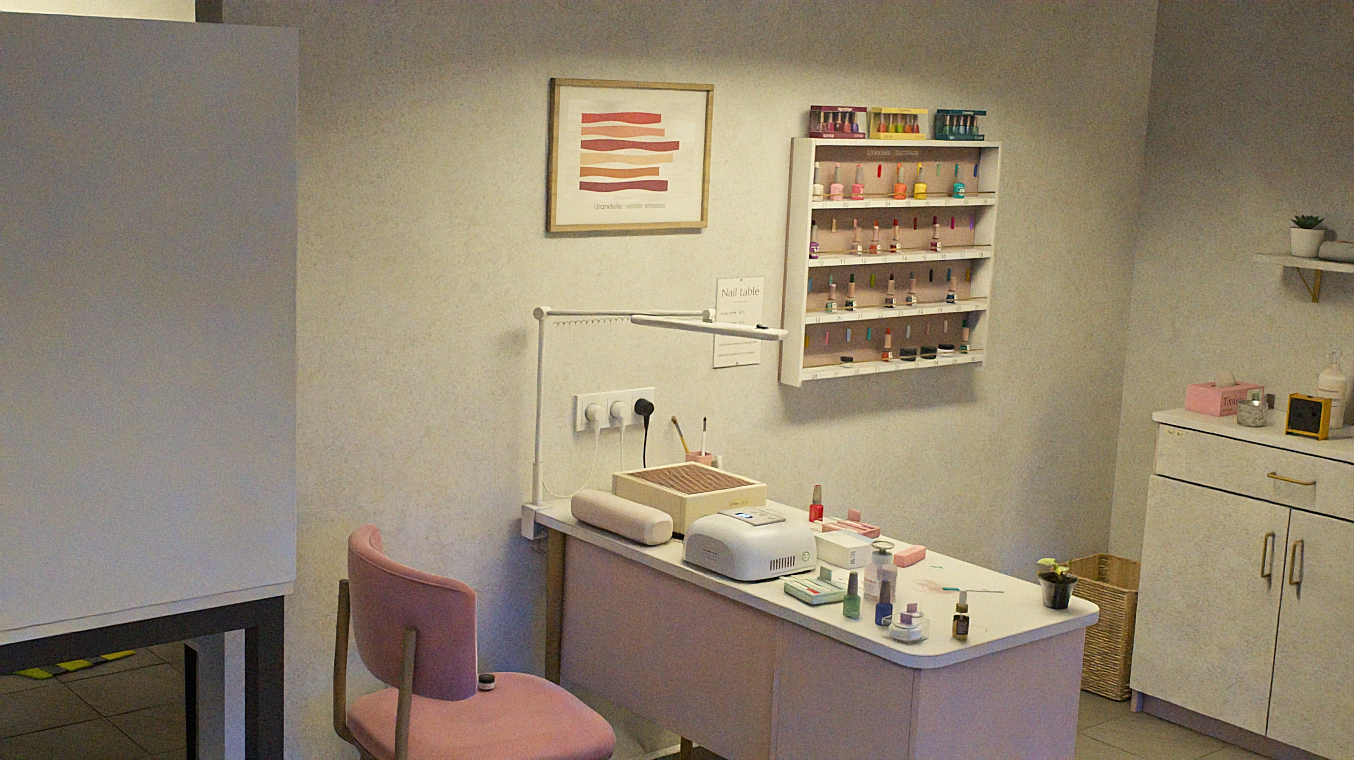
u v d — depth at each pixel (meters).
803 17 4.054
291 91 2.692
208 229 2.639
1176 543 4.593
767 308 4.134
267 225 2.702
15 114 2.423
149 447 2.635
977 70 4.479
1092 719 4.699
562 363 3.763
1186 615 4.586
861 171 4.189
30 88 2.431
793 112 4.084
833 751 3.069
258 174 2.678
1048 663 3.116
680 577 3.322
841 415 4.361
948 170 4.452
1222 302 4.843
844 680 3.033
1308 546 4.292
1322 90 4.559
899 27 4.267
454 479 3.629
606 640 3.628
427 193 3.473
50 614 2.576
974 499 4.761
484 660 3.759
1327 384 4.466
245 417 2.732
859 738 3.015
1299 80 4.608
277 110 2.682
